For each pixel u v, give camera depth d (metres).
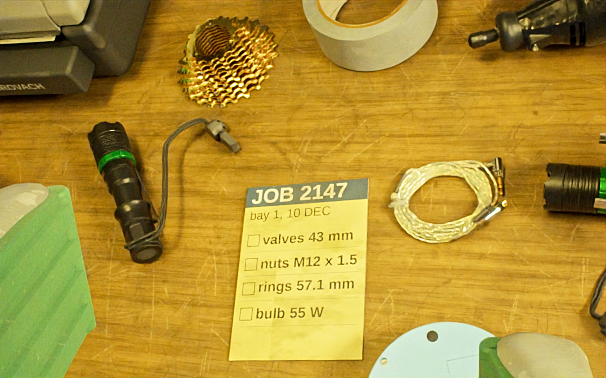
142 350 0.598
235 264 0.605
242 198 0.630
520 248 0.537
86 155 0.705
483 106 0.595
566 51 0.593
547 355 0.095
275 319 0.570
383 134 0.613
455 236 0.548
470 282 0.538
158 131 0.690
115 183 0.639
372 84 0.638
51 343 0.083
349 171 0.608
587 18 0.544
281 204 0.612
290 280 0.580
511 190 0.558
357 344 0.542
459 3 0.645
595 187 0.505
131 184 0.641
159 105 0.703
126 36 0.708
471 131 0.589
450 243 0.555
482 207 0.551
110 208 0.669
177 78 0.710
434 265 0.552
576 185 0.510
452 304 0.535
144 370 0.590
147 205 0.634
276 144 0.642
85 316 0.095
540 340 0.099
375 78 0.639
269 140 0.646
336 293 0.564
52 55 0.683
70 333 0.089
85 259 0.654
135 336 0.605
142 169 0.677
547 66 0.593
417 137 0.602
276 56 0.684
